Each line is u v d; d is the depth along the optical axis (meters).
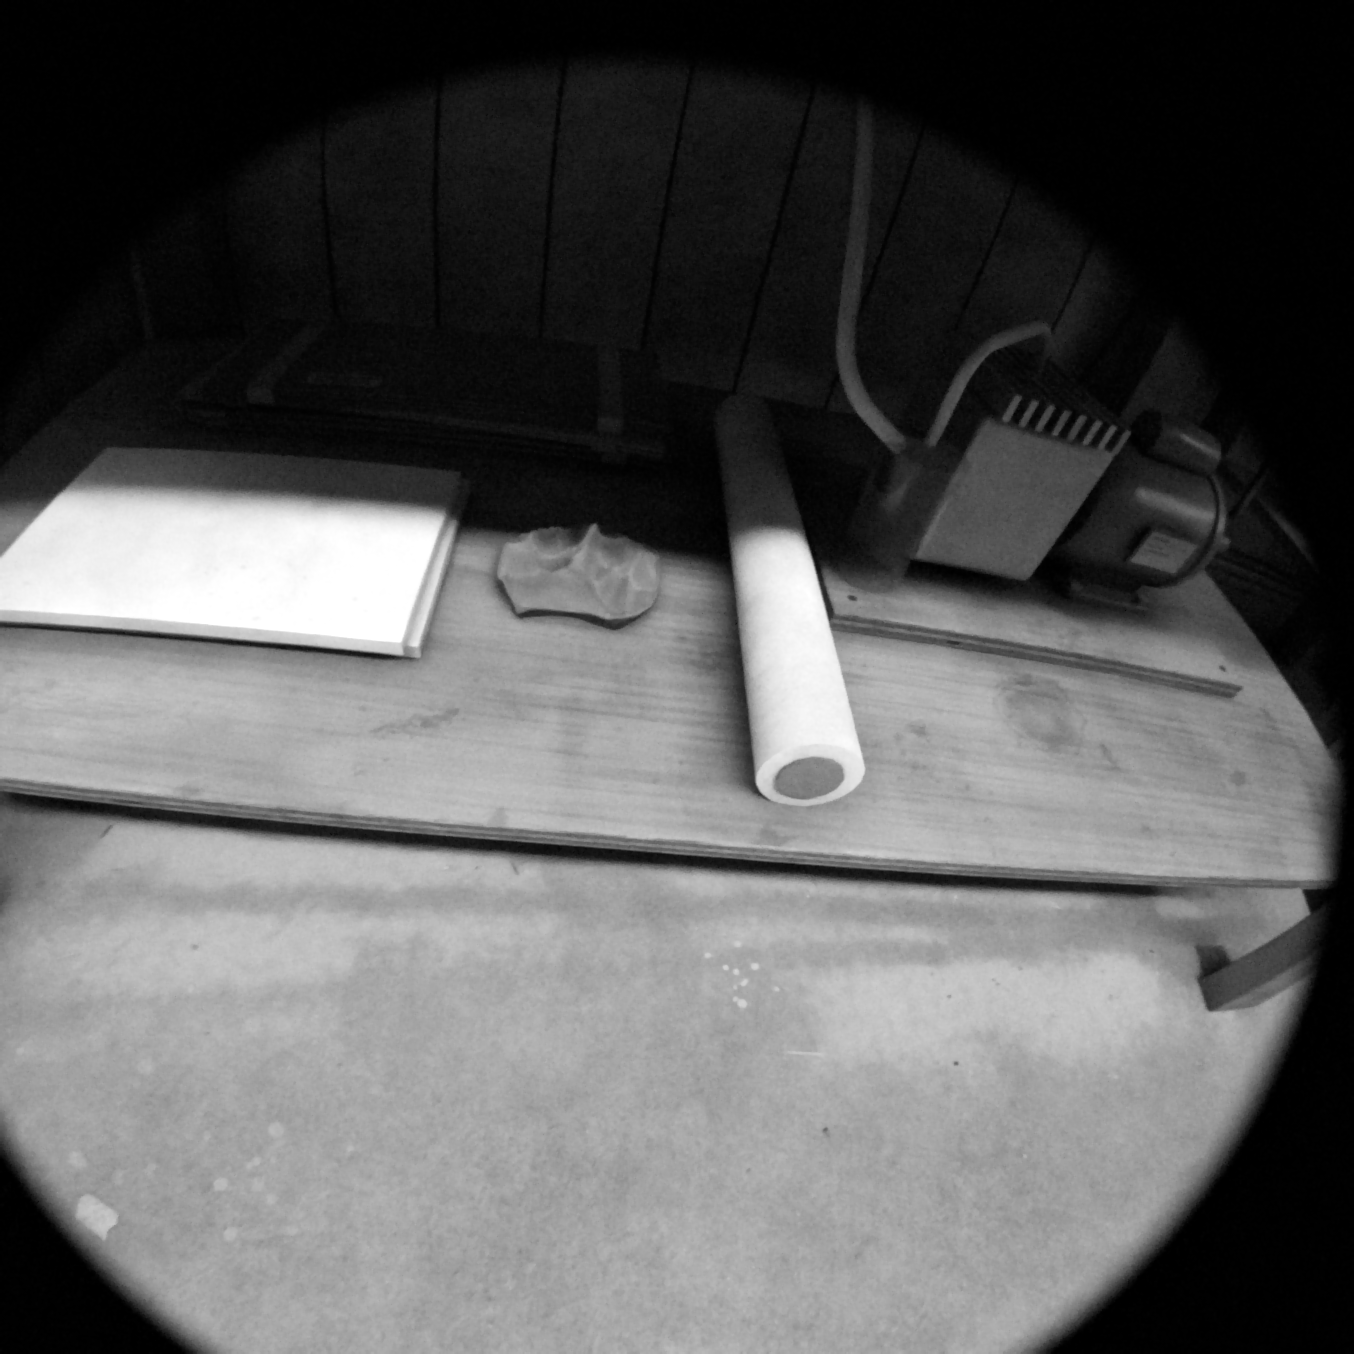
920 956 0.572
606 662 0.428
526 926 0.537
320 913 0.516
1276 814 0.446
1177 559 0.487
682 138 0.604
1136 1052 0.537
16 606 0.353
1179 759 0.463
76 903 0.483
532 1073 0.467
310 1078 0.440
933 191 0.626
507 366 0.607
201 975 0.469
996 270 0.693
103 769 0.323
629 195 0.655
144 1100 0.409
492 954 0.518
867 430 0.746
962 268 0.696
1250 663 0.584
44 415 0.604
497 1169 0.425
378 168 0.619
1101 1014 0.558
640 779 0.373
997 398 0.406
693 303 0.753
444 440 0.572
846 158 0.608
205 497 0.443
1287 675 1.028
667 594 0.483
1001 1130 0.483
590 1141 0.445
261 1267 0.363
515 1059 0.472
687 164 0.627
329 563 0.414
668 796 0.368
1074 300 0.706
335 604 0.391
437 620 0.429
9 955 0.446
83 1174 0.369
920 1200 0.445
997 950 0.586
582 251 0.705
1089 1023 0.551
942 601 0.504
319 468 0.483
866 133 0.341
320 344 0.594
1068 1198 0.453
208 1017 0.452
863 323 0.762
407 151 0.607
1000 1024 0.540
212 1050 0.439
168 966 0.469
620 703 0.407
